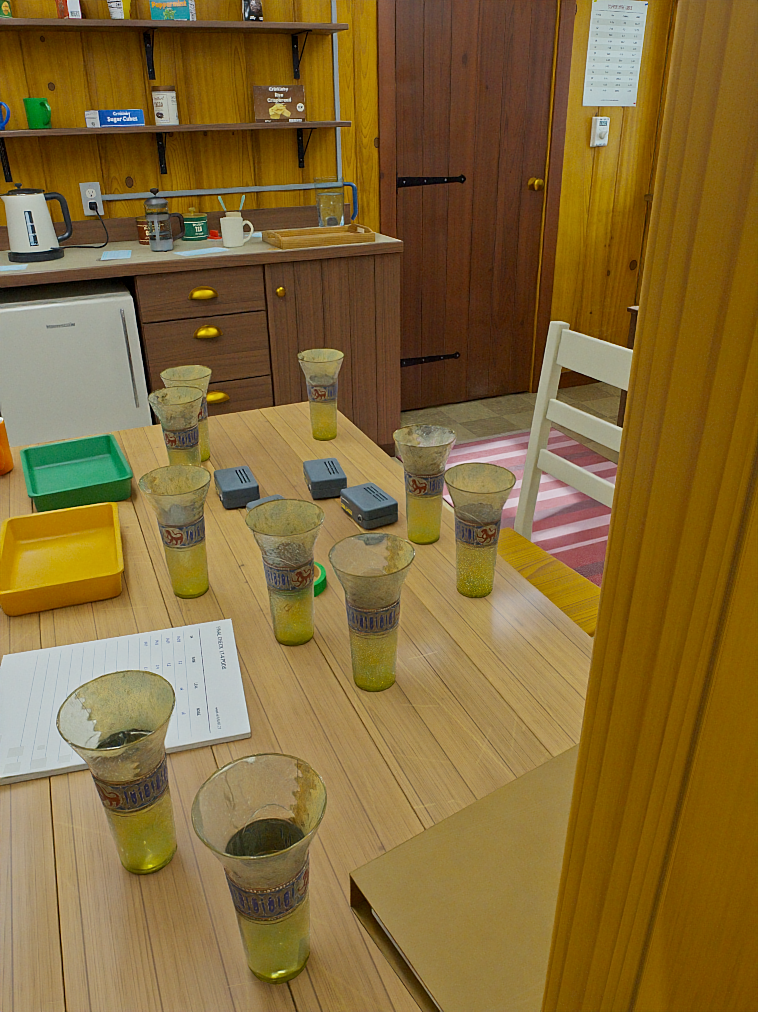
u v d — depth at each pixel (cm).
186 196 302.1
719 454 11.6
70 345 256.2
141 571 113.3
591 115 354.6
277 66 295.4
